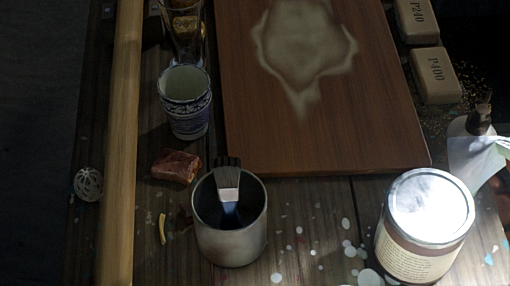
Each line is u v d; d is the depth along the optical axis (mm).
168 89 983
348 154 974
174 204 942
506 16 2778
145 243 905
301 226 918
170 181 965
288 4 1168
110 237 807
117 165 871
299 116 1017
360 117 1015
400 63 1083
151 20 1098
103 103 1056
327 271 877
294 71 1073
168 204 942
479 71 3056
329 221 923
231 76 1068
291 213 931
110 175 862
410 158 968
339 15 1152
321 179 965
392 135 994
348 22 1141
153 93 1067
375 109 1024
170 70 964
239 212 930
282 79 1063
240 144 987
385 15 1153
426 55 1068
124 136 900
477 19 2813
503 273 870
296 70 1075
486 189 950
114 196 842
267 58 1091
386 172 965
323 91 1047
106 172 868
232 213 808
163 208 938
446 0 2482
